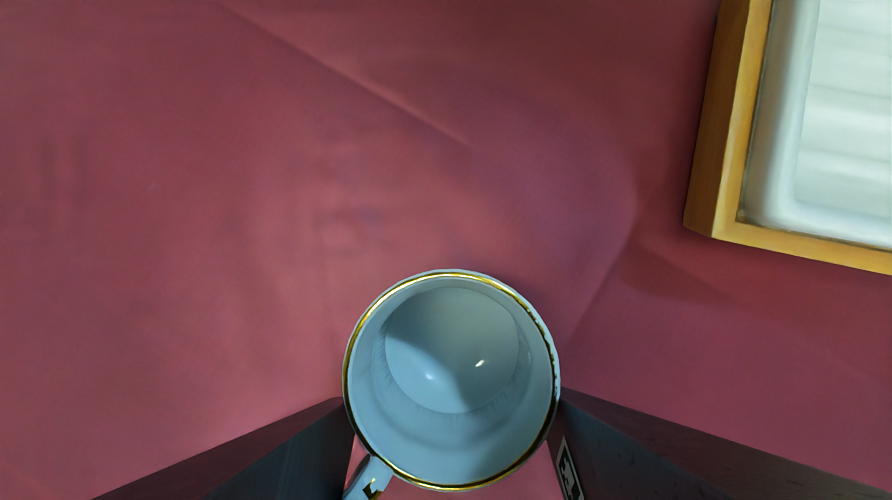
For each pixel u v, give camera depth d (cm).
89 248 15.8
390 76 15.8
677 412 14.6
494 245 15.2
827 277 14.7
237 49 16.1
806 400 14.5
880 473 14.2
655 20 15.6
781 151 10.2
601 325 14.9
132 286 15.6
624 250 15.1
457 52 15.8
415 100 15.7
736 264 14.9
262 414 15.1
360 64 15.9
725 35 13.7
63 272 15.8
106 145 16.1
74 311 15.6
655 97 15.4
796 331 14.6
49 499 15.2
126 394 15.3
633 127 15.4
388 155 15.6
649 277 15.0
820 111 12.7
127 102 16.2
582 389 14.8
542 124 15.5
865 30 13.0
